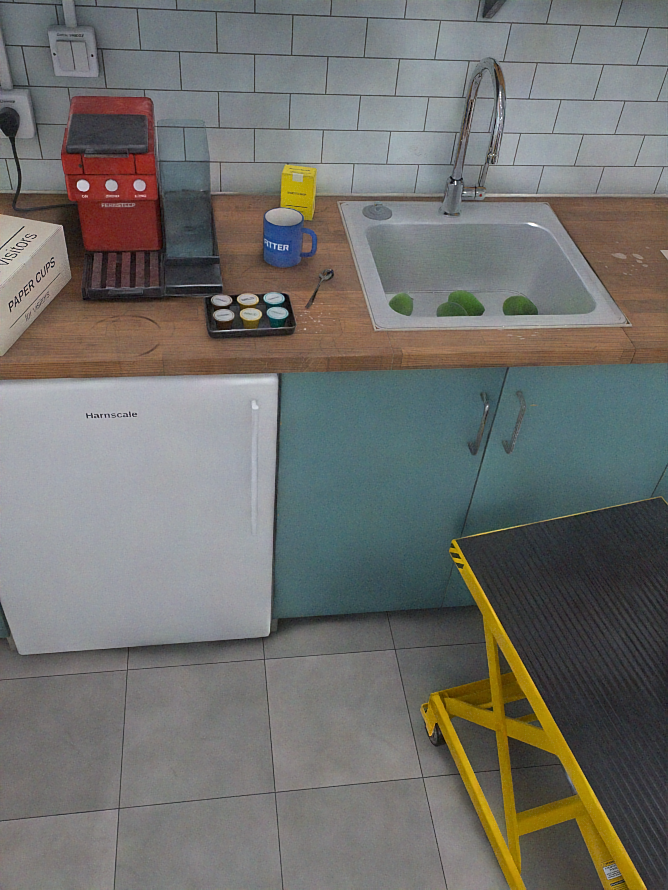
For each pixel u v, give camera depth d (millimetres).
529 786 1804
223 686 1928
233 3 1566
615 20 1683
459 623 2108
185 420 1467
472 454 1614
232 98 1688
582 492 1797
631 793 1153
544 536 1498
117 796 1724
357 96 1719
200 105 1689
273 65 1654
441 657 2029
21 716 1839
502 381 1537
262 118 1724
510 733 1489
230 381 1423
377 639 2054
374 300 1548
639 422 1665
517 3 1634
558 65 1730
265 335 1435
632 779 1168
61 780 1741
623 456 1731
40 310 1442
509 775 1511
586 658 1311
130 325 1439
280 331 1434
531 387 1557
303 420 1539
